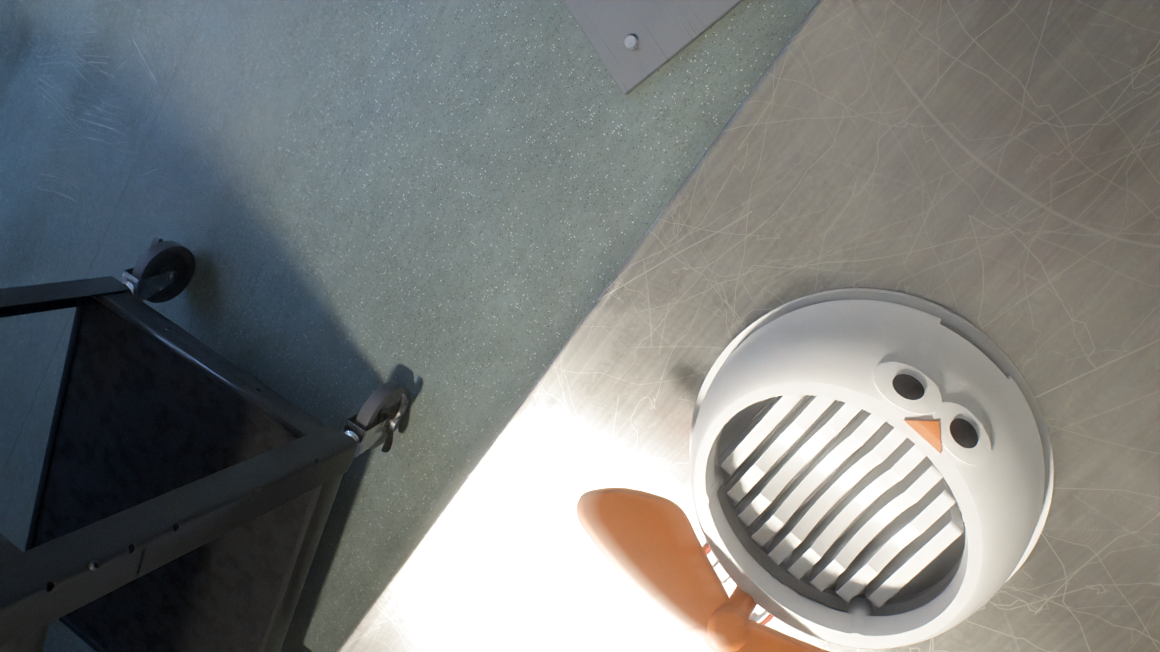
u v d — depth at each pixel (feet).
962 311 0.646
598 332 0.764
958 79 0.621
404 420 4.528
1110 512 0.629
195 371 4.188
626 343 0.756
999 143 0.617
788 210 0.683
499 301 4.186
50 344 5.540
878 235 0.660
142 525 2.979
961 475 0.574
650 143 3.763
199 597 4.455
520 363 4.198
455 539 0.863
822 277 0.681
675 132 3.712
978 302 0.640
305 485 3.789
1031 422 0.605
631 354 0.756
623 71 3.712
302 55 4.397
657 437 0.759
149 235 5.030
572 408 0.787
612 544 0.636
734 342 0.695
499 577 0.850
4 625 2.479
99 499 4.635
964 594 0.586
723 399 0.635
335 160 4.424
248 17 4.490
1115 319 0.607
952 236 0.640
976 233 0.633
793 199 0.680
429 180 4.226
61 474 4.726
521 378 4.210
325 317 4.619
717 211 0.705
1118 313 0.606
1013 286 0.629
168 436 4.340
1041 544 0.651
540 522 0.821
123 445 4.485
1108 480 0.626
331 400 4.698
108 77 4.950
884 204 0.654
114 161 5.042
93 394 4.509
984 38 0.610
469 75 4.047
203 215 4.839
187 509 3.150
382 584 4.777
